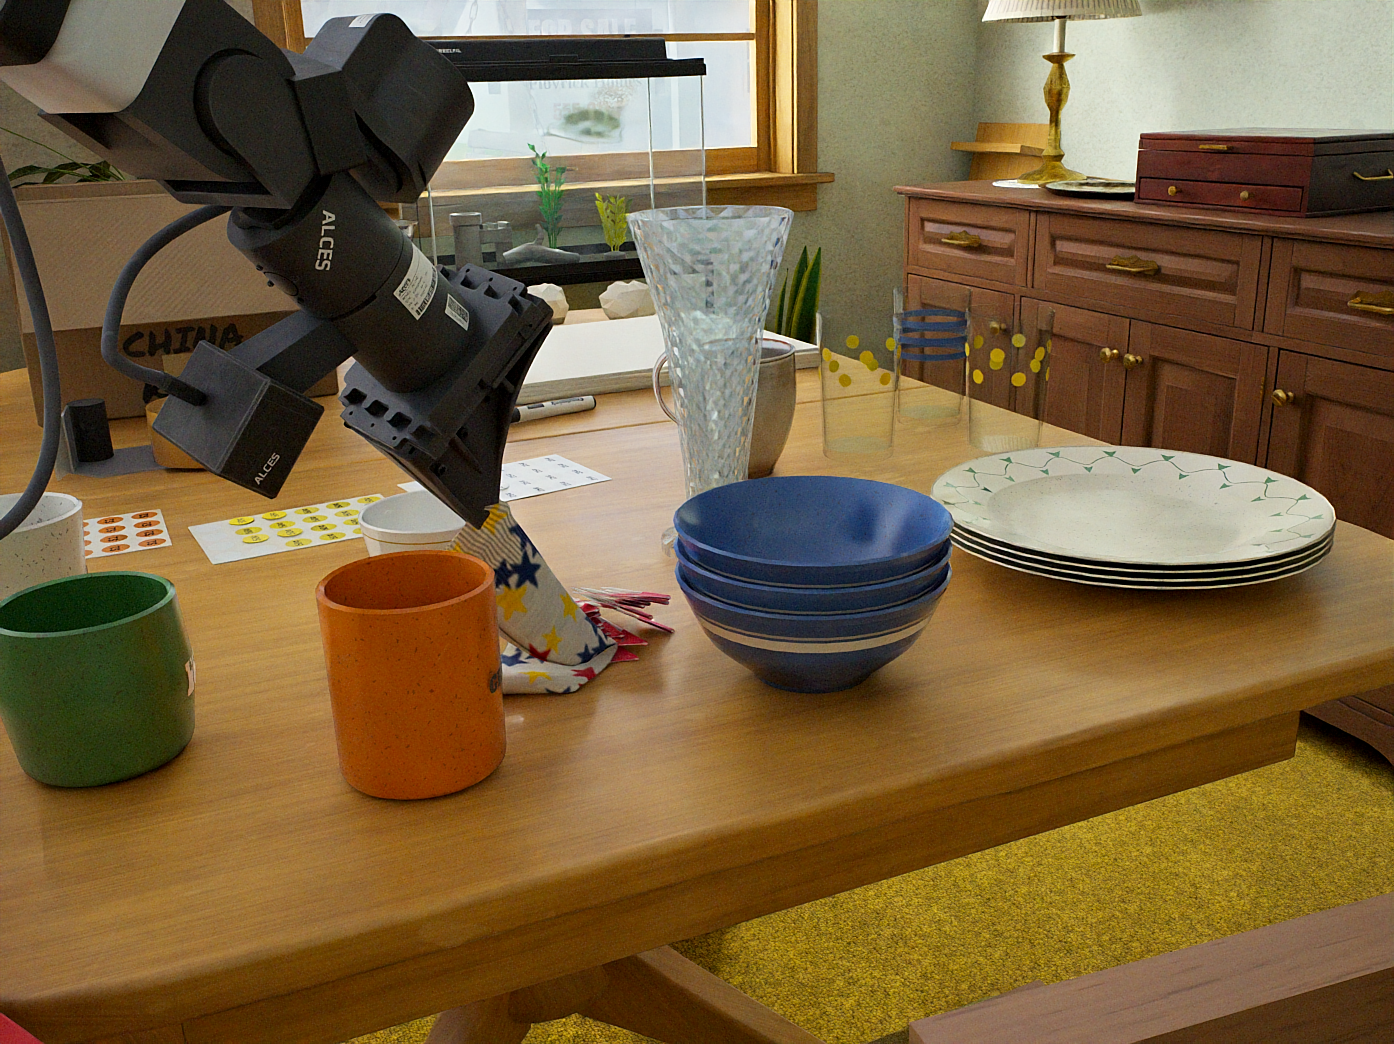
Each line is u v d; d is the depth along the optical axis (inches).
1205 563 30.05
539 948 24.58
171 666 24.66
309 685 28.58
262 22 107.20
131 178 107.06
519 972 24.54
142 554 37.18
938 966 65.24
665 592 33.29
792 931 68.25
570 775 24.51
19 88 18.88
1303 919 10.00
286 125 19.87
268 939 19.97
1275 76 102.22
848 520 29.99
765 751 25.19
